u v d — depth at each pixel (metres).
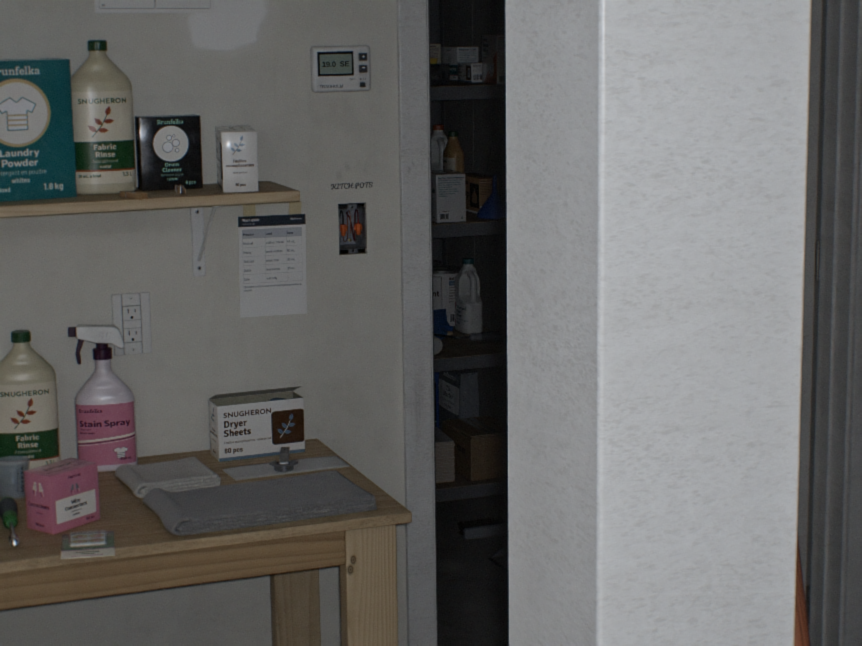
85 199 2.915
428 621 3.446
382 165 3.265
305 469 3.066
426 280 3.321
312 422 3.302
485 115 5.786
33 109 2.896
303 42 3.170
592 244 1.145
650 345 1.161
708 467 1.193
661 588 1.196
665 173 1.143
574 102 1.154
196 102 3.118
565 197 1.179
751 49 1.151
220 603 3.297
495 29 5.648
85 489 2.757
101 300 3.117
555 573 1.245
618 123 1.125
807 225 3.770
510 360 1.293
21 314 3.070
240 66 3.136
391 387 3.348
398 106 3.252
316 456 3.163
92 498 2.771
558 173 1.187
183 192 2.971
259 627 3.333
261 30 3.139
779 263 1.186
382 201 3.277
